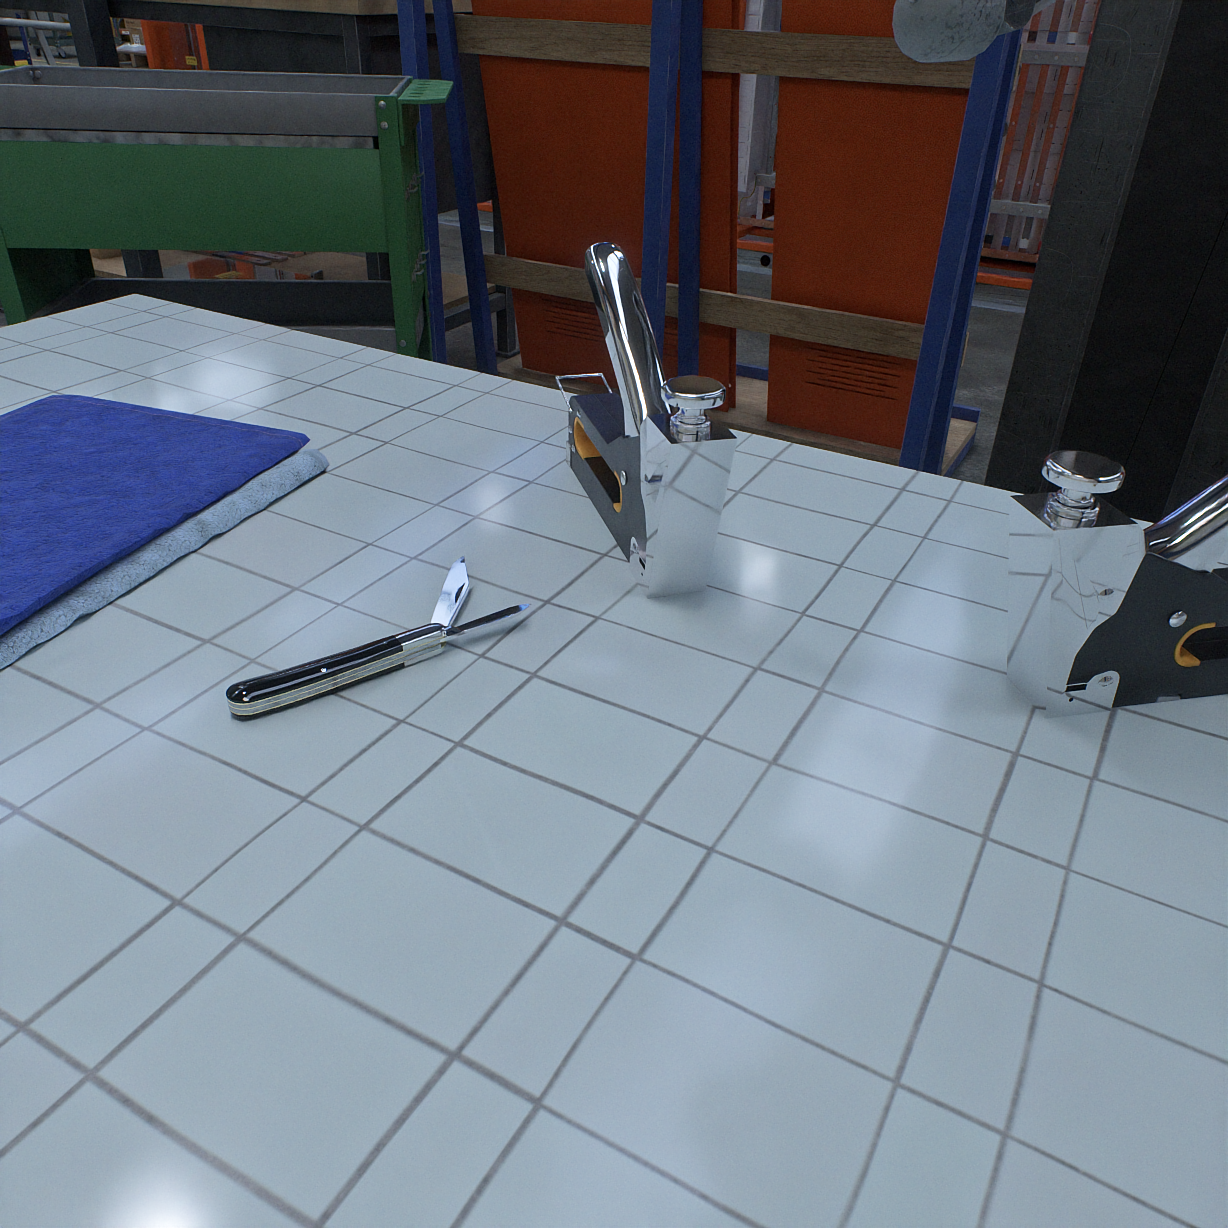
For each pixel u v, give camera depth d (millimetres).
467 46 2225
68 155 1693
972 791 377
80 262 2102
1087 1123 269
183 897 325
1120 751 398
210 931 314
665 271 2105
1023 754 395
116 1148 257
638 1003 296
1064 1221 248
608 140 2220
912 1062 282
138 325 825
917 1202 250
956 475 2373
